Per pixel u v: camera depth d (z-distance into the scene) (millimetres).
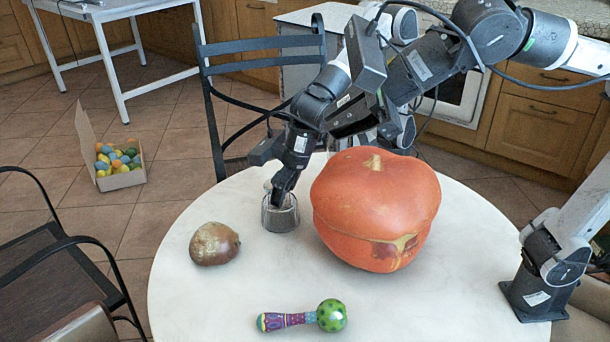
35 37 3612
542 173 2238
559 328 1003
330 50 1775
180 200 2192
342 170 739
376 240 701
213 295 757
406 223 688
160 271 807
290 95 2078
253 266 814
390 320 707
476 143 2356
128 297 1122
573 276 631
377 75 424
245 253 844
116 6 2596
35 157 2579
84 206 2163
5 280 860
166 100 3267
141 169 2277
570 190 2182
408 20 782
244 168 1633
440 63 453
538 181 2271
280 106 1643
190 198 2206
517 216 2044
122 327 1549
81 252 1256
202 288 771
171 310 730
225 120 2961
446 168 2407
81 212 2120
